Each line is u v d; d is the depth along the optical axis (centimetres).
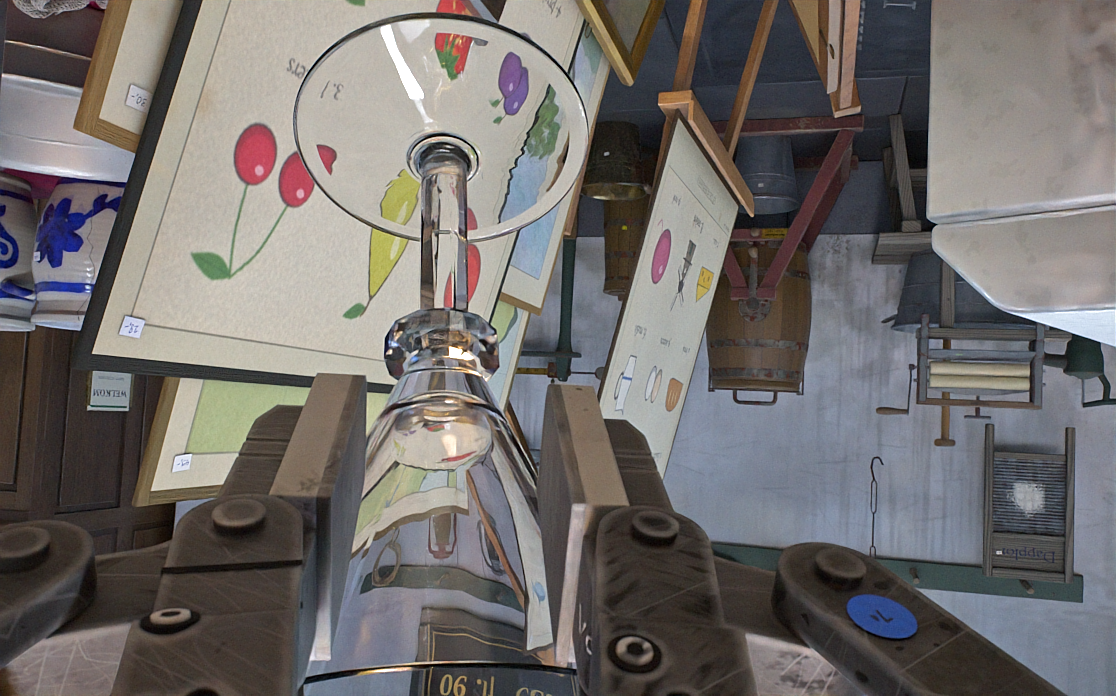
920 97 299.8
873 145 352.1
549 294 403.3
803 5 110.5
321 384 12.7
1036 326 294.2
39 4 70.5
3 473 352.1
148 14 52.9
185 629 7.0
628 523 9.9
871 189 370.2
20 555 8.2
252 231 65.7
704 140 148.8
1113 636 335.6
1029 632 343.0
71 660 8.4
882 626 8.7
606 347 394.5
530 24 98.6
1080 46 80.6
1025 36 83.9
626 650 7.2
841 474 365.0
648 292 153.2
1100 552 338.7
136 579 9.1
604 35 116.3
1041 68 82.7
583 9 109.5
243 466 11.3
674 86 151.0
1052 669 340.0
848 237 371.1
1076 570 340.4
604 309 396.1
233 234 63.9
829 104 310.1
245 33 59.2
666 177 145.7
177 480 66.4
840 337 369.0
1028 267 83.5
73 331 365.7
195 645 6.9
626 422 13.4
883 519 359.6
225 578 8.4
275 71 62.9
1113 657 335.1
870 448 362.8
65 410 363.8
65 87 73.6
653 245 148.8
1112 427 340.7
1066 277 81.2
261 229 66.6
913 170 324.8
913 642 8.5
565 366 386.8
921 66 274.3
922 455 357.5
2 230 137.0
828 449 367.0
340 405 12.2
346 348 82.8
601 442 11.9
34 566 8.3
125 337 57.4
